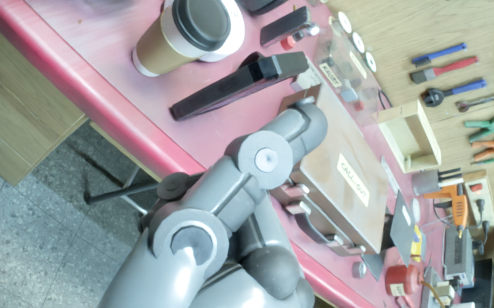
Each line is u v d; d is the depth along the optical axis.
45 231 0.958
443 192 0.966
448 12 0.676
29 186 0.949
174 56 0.319
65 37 0.300
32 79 0.378
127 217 1.201
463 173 1.069
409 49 0.799
